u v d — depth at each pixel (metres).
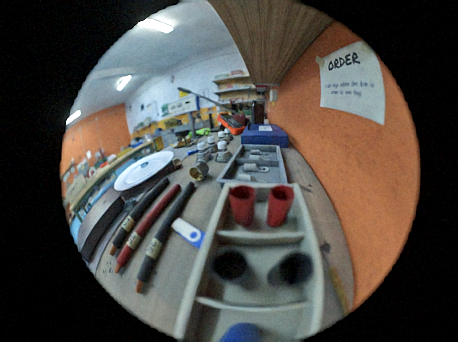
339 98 0.096
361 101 0.054
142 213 0.132
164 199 0.149
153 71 1.537
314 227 0.104
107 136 2.095
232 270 0.073
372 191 0.056
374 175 0.055
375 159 0.053
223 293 0.052
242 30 0.079
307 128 0.252
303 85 0.216
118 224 0.096
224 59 1.754
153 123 2.982
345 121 0.099
